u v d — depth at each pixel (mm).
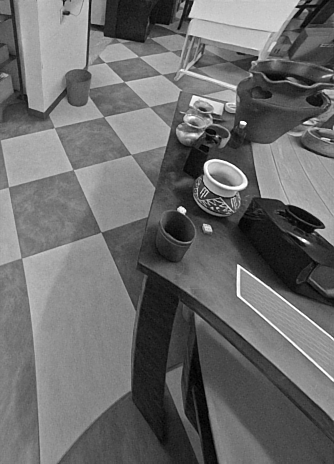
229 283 602
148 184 1663
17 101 2444
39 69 1969
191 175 811
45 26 1863
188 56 2672
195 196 715
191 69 2841
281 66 888
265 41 2010
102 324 1129
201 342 766
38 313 1154
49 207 1553
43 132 2086
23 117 2248
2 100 2265
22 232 1434
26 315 1152
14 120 2218
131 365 1025
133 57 3115
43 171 1771
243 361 757
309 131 909
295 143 925
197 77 2513
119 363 1071
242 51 2598
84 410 1020
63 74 2353
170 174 825
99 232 1421
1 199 1606
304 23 3624
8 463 990
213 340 767
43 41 1888
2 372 1066
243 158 870
